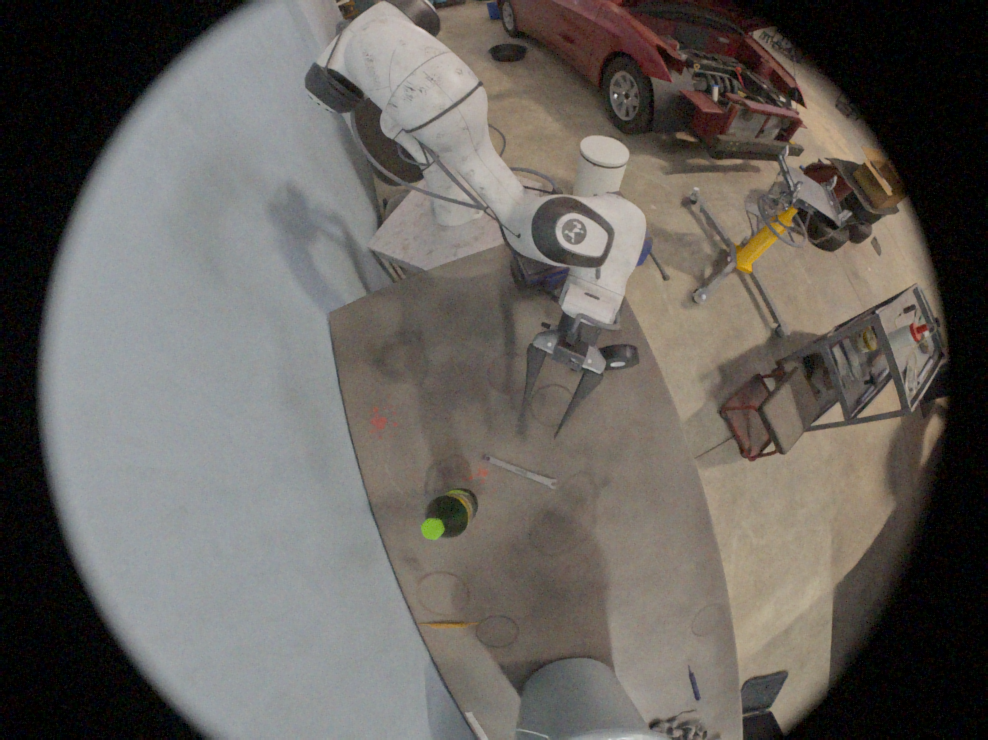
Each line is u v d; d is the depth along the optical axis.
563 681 0.397
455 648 0.506
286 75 0.621
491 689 0.476
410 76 0.219
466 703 0.469
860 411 0.834
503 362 0.624
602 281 0.394
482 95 0.263
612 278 0.393
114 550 0.109
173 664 0.104
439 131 0.278
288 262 0.558
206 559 0.200
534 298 0.648
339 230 0.939
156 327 0.216
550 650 0.490
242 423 0.331
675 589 0.494
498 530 0.557
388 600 0.493
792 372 1.013
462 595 0.533
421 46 0.202
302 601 0.300
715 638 0.450
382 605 0.466
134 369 0.180
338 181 1.048
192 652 0.129
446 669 0.494
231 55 0.313
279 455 0.386
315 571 0.354
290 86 0.654
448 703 0.458
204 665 0.131
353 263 1.008
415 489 0.586
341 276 0.861
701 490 0.534
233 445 0.302
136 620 0.097
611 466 0.564
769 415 0.985
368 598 0.439
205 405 0.273
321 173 0.864
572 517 0.550
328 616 0.329
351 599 0.396
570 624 0.501
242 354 0.365
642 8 1.017
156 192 0.207
